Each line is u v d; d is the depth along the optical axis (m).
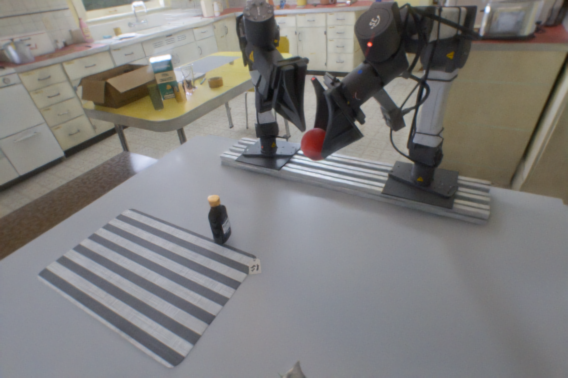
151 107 1.865
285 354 0.600
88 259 0.861
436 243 0.793
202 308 0.699
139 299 0.735
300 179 1.067
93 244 0.910
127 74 1.901
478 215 0.820
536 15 1.653
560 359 0.549
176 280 0.772
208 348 0.624
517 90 1.820
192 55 4.169
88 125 3.194
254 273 0.768
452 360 0.563
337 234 0.854
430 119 0.776
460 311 0.638
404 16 0.492
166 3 4.302
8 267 0.868
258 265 0.788
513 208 0.871
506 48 1.730
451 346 0.583
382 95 0.531
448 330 0.608
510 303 0.642
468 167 2.212
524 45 1.685
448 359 0.565
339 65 4.312
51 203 1.682
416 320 0.631
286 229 0.890
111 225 0.976
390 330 0.619
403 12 0.495
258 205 0.993
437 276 0.712
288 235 0.869
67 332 0.683
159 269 0.807
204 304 0.708
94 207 1.070
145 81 1.923
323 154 0.545
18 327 0.706
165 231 0.928
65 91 2.939
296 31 4.346
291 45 4.513
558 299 0.640
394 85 3.995
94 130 3.278
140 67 2.118
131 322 0.686
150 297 0.737
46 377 0.607
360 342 0.606
